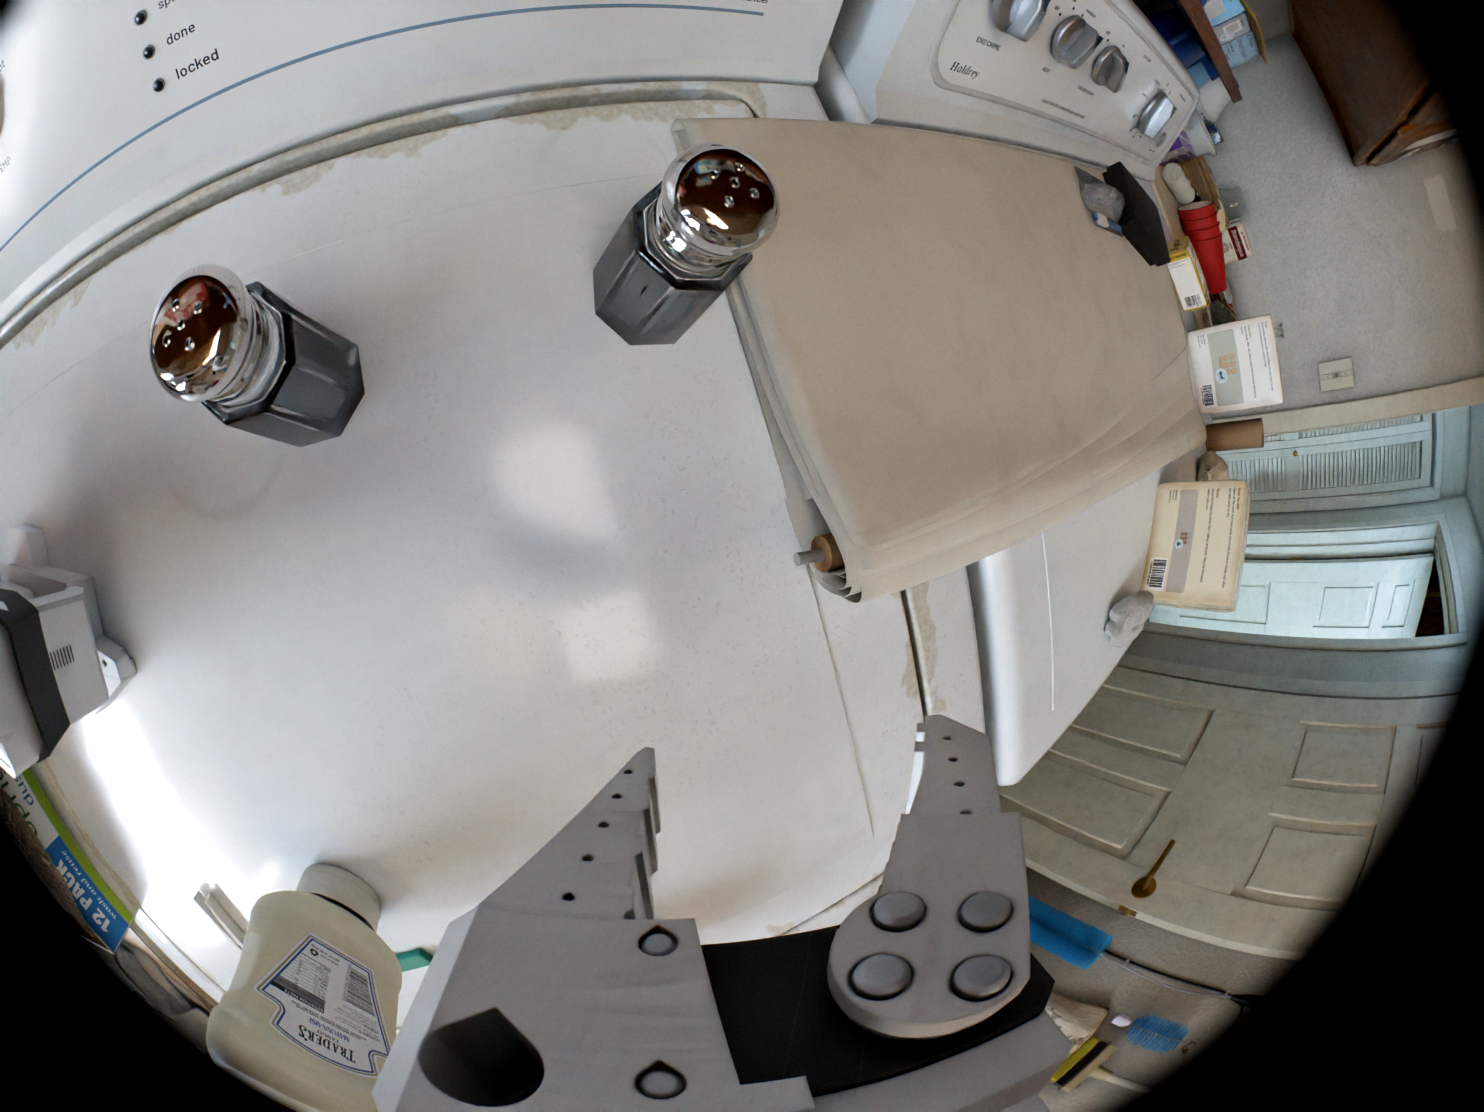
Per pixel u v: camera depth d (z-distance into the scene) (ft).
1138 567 1.148
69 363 0.311
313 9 0.347
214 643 0.394
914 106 0.870
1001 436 0.780
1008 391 0.826
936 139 0.872
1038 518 0.788
